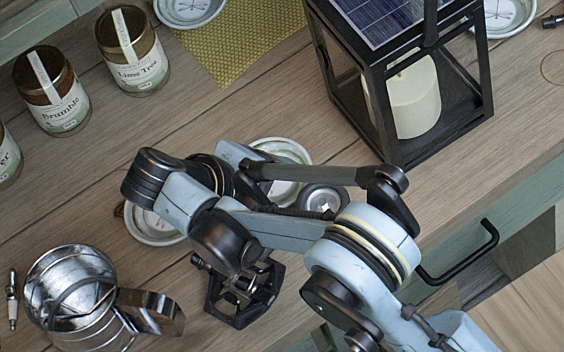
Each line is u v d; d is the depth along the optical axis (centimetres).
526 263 202.0
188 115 154.1
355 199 144.9
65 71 147.7
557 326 129.6
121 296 130.9
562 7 157.3
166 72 158.2
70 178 150.7
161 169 116.8
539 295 131.9
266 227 108.1
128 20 150.2
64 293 140.5
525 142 146.8
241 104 154.2
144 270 142.5
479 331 95.8
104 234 145.7
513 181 145.9
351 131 150.3
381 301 90.8
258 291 137.4
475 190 143.9
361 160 147.8
